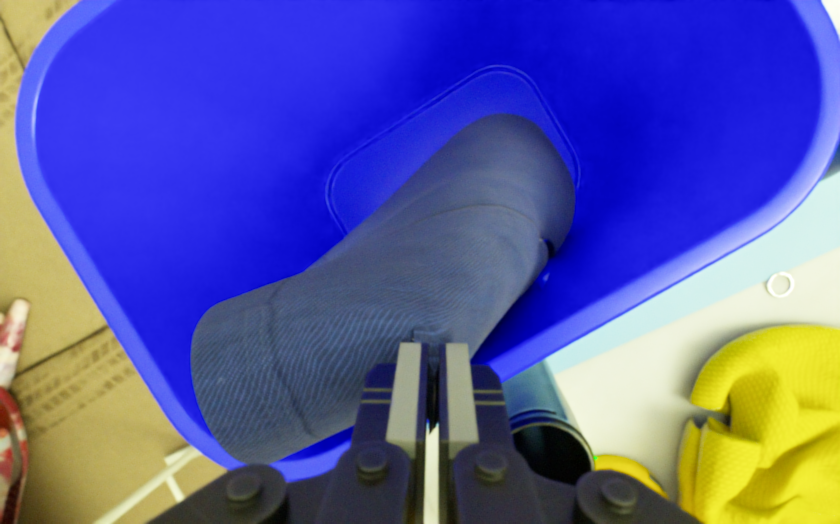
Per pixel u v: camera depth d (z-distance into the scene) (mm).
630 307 215
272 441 139
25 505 1564
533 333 225
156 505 1515
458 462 77
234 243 368
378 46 398
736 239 208
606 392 603
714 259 209
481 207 217
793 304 572
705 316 583
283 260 426
